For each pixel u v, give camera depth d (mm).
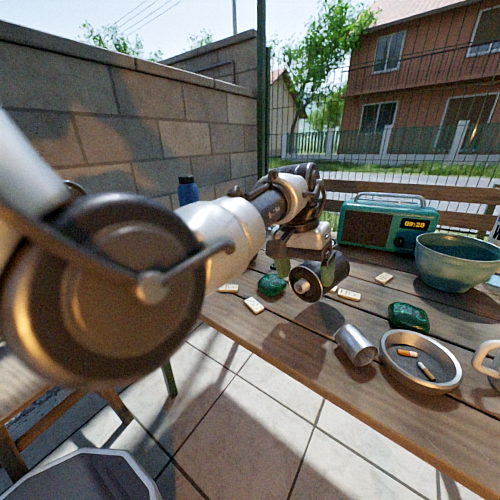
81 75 907
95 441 906
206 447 878
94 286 95
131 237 108
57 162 904
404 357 377
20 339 79
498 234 534
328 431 916
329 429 922
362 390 337
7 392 642
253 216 212
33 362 82
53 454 871
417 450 277
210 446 881
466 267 479
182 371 1175
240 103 1708
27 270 81
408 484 770
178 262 129
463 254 585
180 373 1165
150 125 1181
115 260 101
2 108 788
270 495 754
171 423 958
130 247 107
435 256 511
